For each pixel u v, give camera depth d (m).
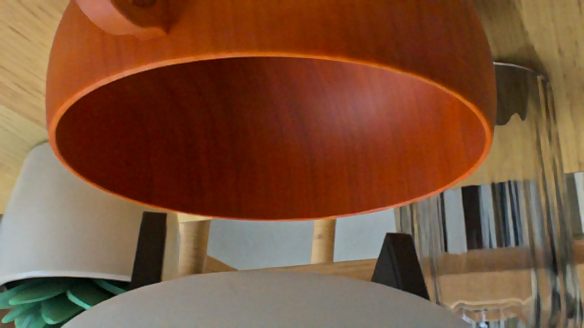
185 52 0.143
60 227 0.301
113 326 0.088
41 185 0.313
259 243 1.223
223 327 0.084
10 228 0.310
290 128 0.256
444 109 0.222
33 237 0.302
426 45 0.152
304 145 0.255
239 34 0.142
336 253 1.161
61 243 0.298
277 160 0.255
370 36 0.146
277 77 0.249
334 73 0.245
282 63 0.245
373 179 0.242
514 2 0.230
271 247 1.211
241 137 0.255
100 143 0.218
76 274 0.296
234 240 1.244
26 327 0.322
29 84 0.281
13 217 0.312
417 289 0.116
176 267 0.334
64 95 0.162
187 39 0.144
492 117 0.176
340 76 0.245
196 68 0.241
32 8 0.232
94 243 0.300
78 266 0.296
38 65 0.267
